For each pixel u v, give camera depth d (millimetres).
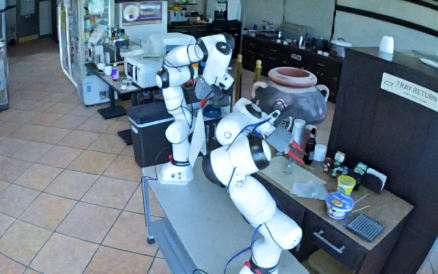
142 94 5264
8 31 10180
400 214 1463
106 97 4908
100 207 2716
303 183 1694
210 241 1529
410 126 1485
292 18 6467
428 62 1652
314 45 5607
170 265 1956
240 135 1014
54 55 8290
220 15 7543
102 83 4773
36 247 2172
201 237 1551
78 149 3607
